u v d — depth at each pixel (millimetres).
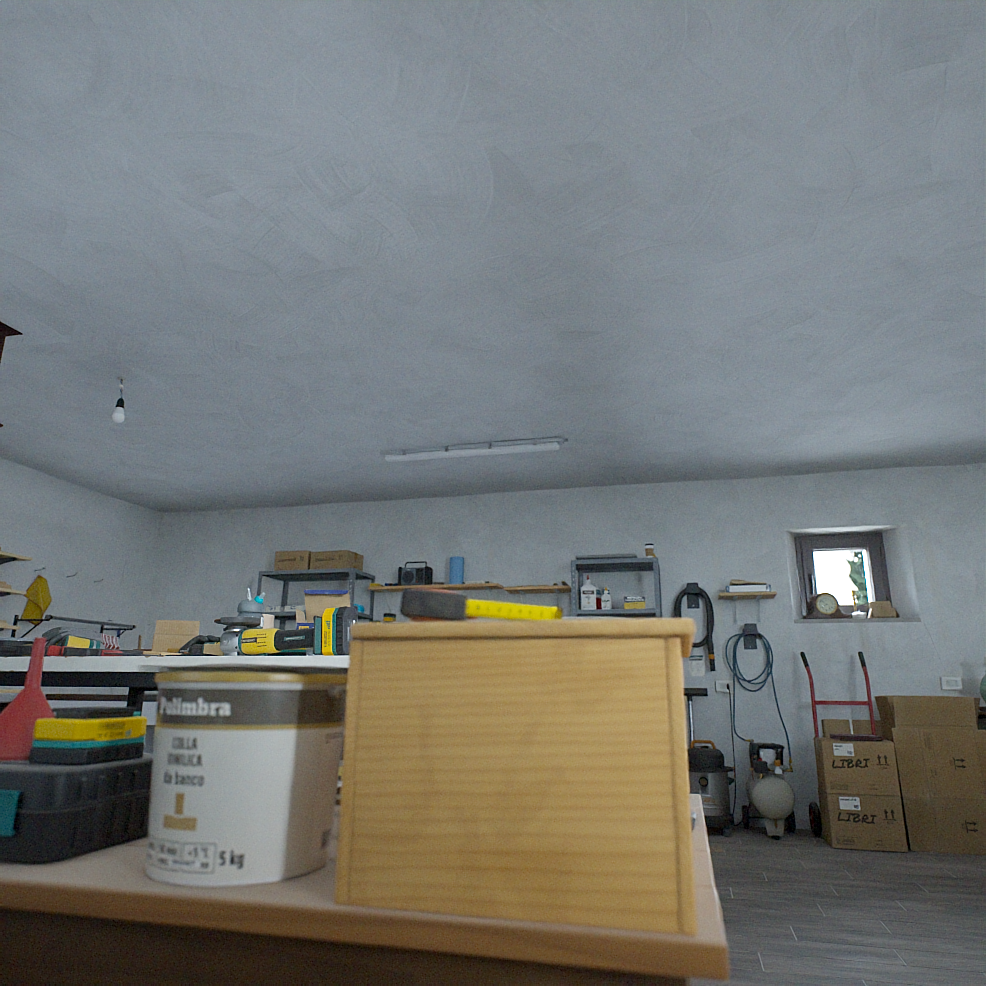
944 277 2806
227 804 652
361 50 1823
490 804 578
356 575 5959
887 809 4156
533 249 2655
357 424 4429
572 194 2357
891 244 2604
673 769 551
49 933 675
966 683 4760
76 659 1942
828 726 4861
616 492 5682
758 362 3543
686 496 5534
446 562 5885
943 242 2592
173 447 4862
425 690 615
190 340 3378
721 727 5060
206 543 6501
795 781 4858
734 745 5011
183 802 657
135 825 824
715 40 1790
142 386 3886
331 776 727
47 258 2738
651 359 3509
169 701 690
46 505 5488
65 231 2575
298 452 4935
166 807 665
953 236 2559
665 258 2700
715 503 5467
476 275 2828
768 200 2370
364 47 1815
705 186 2309
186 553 6528
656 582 5413
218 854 643
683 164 2218
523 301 3011
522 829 567
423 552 5960
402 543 6025
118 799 799
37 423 4487
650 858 539
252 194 2370
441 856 577
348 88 1943
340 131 2095
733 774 4962
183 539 6574
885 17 1730
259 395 4011
